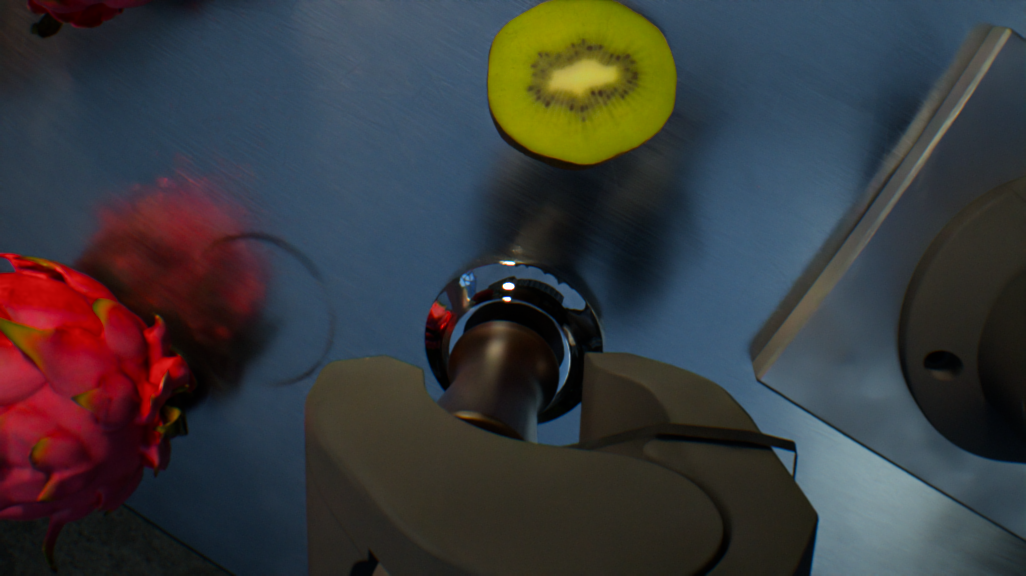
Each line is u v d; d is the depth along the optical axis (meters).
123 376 0.248
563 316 0.280
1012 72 0.262
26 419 0.221
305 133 0.296
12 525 1.317
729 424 0.148
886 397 0.270
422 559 0.104
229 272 0.301
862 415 0.271
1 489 0.216
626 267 0.289
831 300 0.270
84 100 0.303
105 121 0.302
